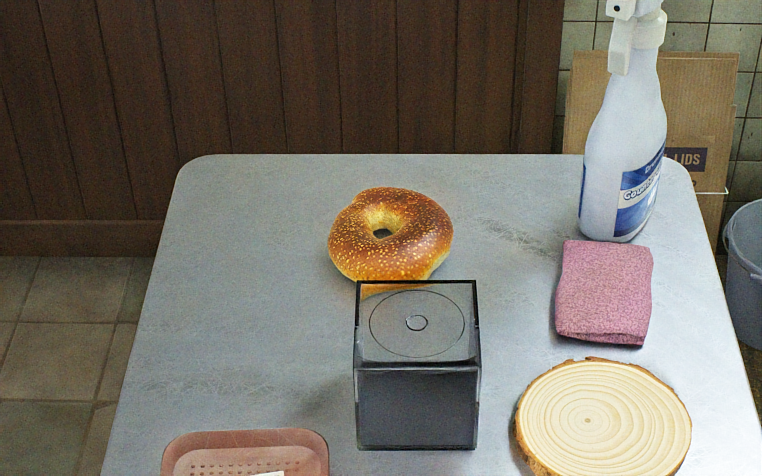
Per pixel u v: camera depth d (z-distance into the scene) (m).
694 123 1.987
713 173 2.035
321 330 0.806
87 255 2.317
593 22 1.953
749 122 2.079
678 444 0.709
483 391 0.760
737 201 2.203
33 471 1.902
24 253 2.318
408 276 0.823
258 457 0.718
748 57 1.987
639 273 0.823
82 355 2.109
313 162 0.956
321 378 0.771
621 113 0.807
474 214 0.901
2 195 2.233
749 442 0.721
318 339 0.799
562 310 0.798
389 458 0.718
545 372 0.758
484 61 2.009
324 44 1.994
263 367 0.780
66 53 2.015
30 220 2.273
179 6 1.949
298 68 2.028
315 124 2.107
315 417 0.745
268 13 1.956
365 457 0.719
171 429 0.739
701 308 0.816
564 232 0.883
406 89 2.053
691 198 0.912
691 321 0.806
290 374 0.775
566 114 2.038
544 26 1.934
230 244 0.878
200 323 0.813
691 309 0.815
